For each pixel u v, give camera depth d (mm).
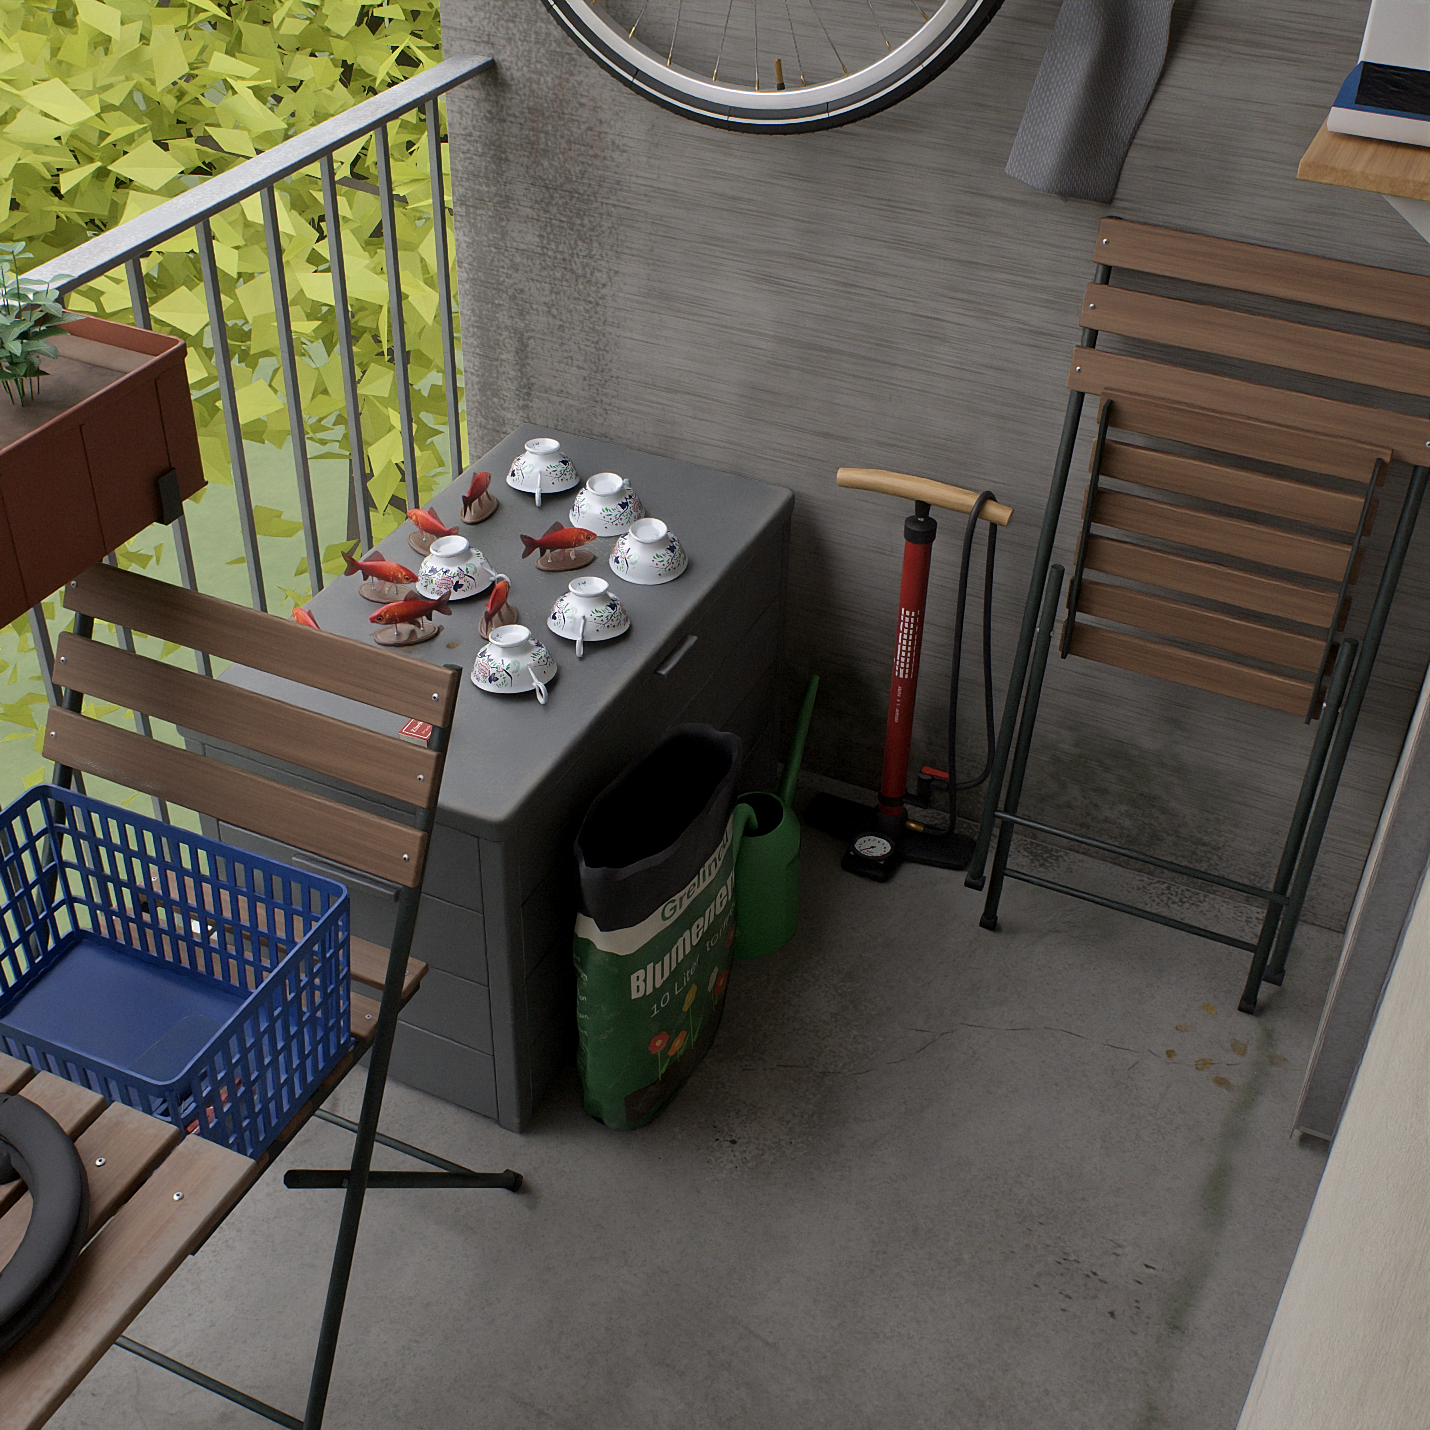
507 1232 2084
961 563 2311
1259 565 2265
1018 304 2216
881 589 2533
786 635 2651
